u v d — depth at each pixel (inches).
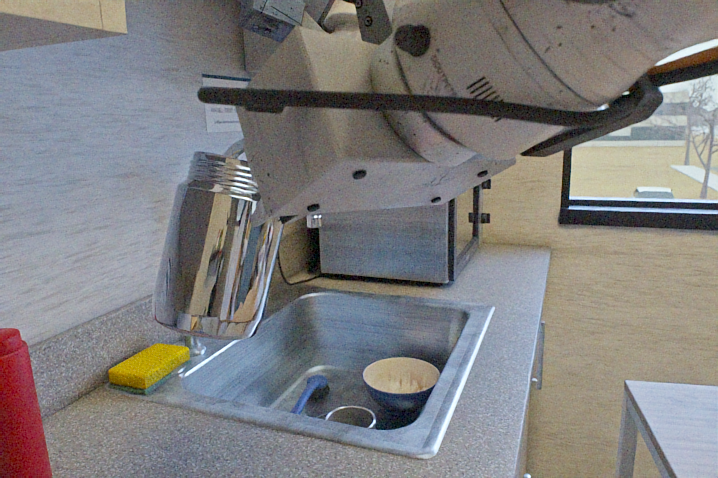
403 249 47.02
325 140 8.19
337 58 8.83
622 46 6.69
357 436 25.10
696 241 55.01
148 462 23.76
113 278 32.39
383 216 47.06
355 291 46.40
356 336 45.74
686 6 5.99
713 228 53.76
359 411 32.73
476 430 25.46
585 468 64.91
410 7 7.99
